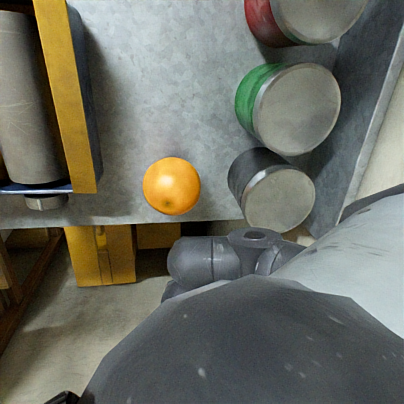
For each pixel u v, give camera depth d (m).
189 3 0.267
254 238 0.116
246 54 0.297
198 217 0.387
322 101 0.250
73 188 0.278
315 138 0.267
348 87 0.293
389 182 0.264
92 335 0.844
